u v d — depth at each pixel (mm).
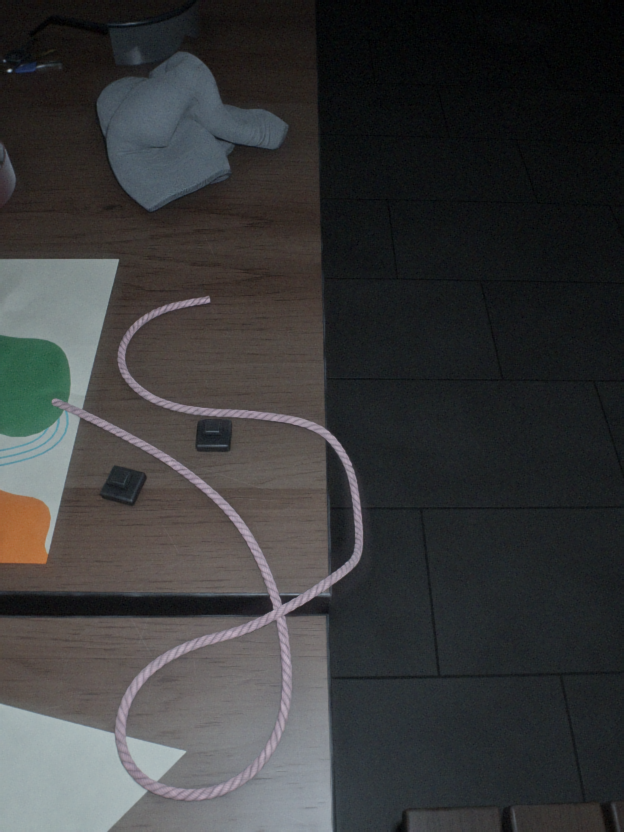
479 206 1756
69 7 749
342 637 1094
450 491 1257
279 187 554
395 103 2044
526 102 2073
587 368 1441
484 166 1862
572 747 1001
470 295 1561
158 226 522
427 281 1584
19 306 469
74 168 565
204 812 293
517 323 1512
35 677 326
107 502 382
